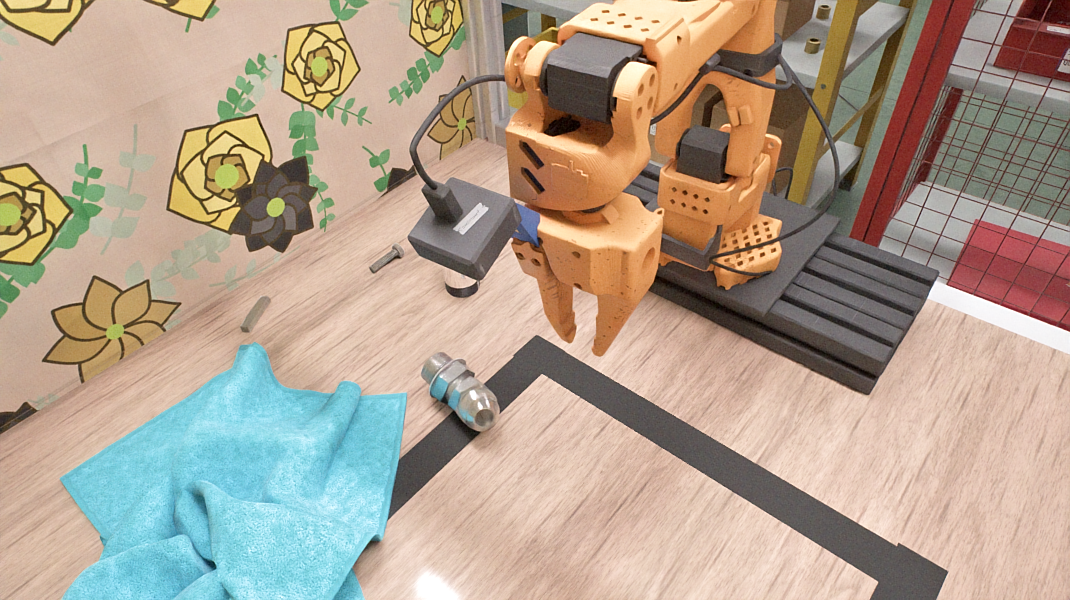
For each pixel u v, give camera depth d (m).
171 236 0.569
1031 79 1.238
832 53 1.443
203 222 0.586
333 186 0.679
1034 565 0.420
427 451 0.500
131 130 0.509
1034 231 1.754
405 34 0.668
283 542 0.403
